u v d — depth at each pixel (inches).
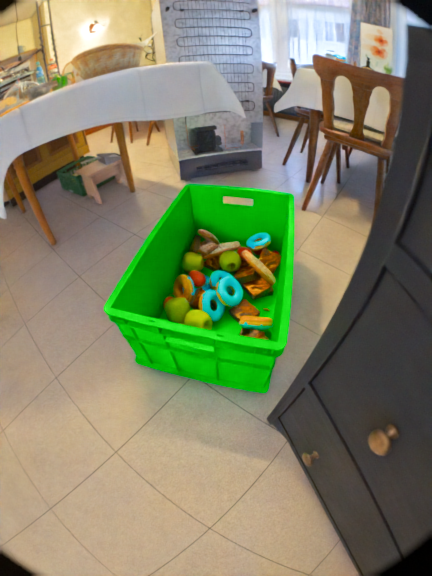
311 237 42.16
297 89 38.22
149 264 27.66
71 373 27.96
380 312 6.47
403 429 5.65
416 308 4.98
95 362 29.08
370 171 64.26
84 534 13.63
